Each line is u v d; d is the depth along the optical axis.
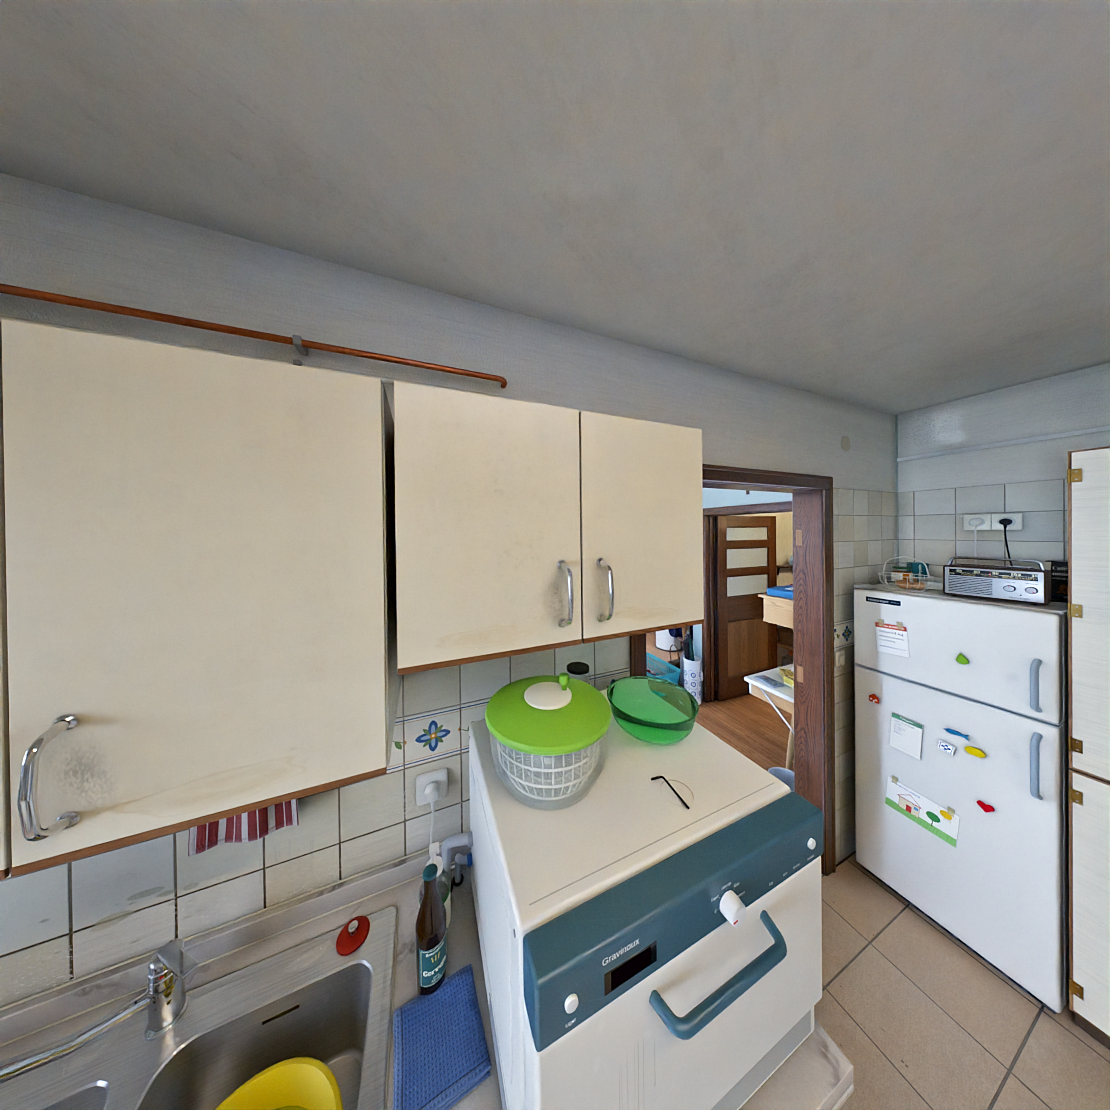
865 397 1.593
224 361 0.430
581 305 0.921
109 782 0.388
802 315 0.975
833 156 0.558
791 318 0.988
